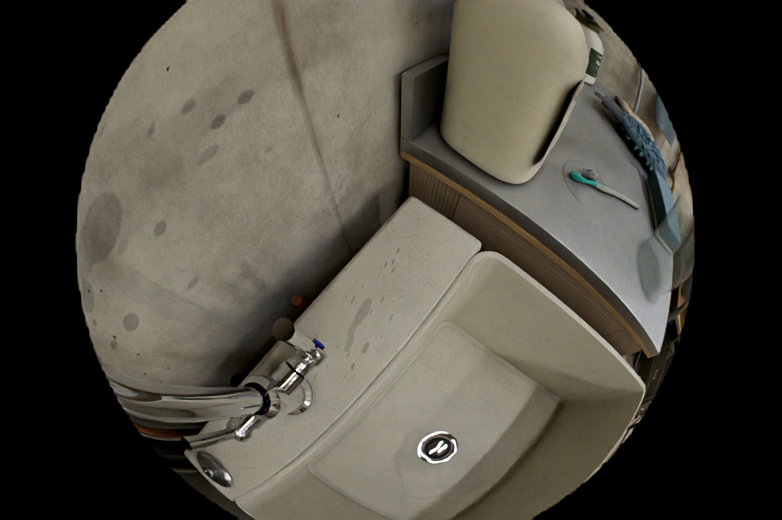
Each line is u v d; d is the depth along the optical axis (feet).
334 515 0.890
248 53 0.396
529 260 1.148
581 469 0.577
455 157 1.047
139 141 0.292
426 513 1.122
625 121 1.092
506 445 1.390
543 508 0.421
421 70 0.819
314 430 0.733
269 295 1.067
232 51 0.359
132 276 0.410
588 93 1.448
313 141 0.769
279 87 0.536
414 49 0.823
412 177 1.346
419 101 0.924
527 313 1.097
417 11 0.665
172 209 0.469
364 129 0.939
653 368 1.806
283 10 0.367
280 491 0.881
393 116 1.033
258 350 1.249
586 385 1.083
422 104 0.956
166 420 0.189
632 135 1.052
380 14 0.578
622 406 0.739
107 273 0.312
